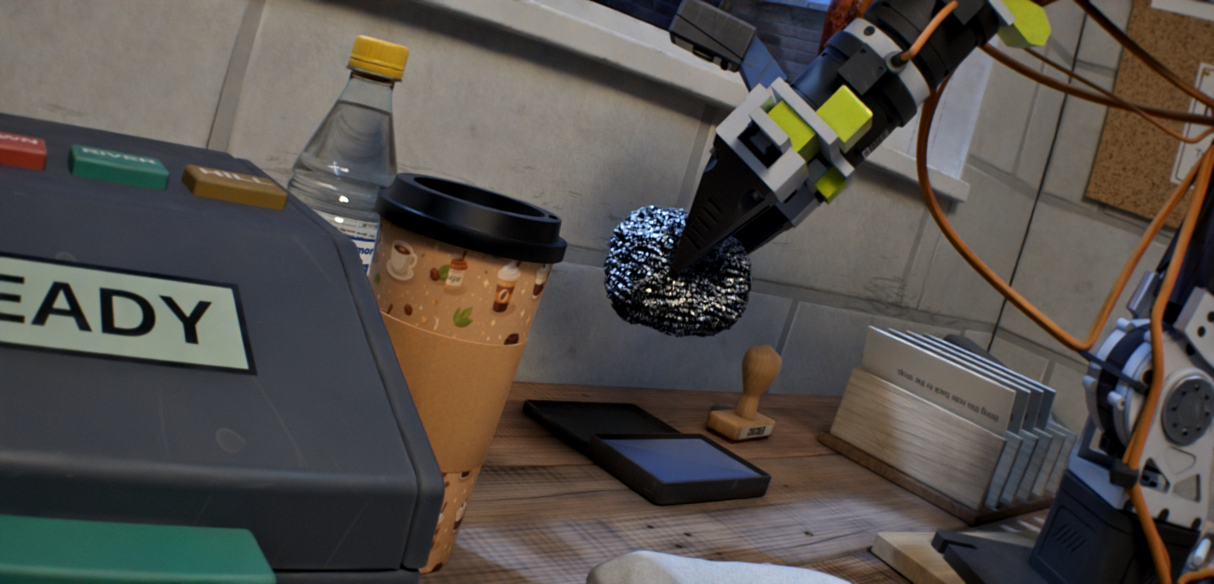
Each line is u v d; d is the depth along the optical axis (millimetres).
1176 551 508
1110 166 1166
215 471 201
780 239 913
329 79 581
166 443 198
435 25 615
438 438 391
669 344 862
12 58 448
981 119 1091
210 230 263
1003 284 605
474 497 514
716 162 448
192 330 227
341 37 576
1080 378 1195
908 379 784
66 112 480
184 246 251
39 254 217
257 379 229
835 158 486
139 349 212
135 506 190
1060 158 1236
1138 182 1134
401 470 232
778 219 559
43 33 455
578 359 798
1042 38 476
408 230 373
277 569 218
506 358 396
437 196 369
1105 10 1184
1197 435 492
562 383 795
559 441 643
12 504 173
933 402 767
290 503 212
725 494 619
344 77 587
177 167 330
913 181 998
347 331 261
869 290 1045
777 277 930
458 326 378
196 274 246
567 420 681
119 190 264
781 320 956
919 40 432
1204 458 498
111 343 209
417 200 373
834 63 486
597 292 786
